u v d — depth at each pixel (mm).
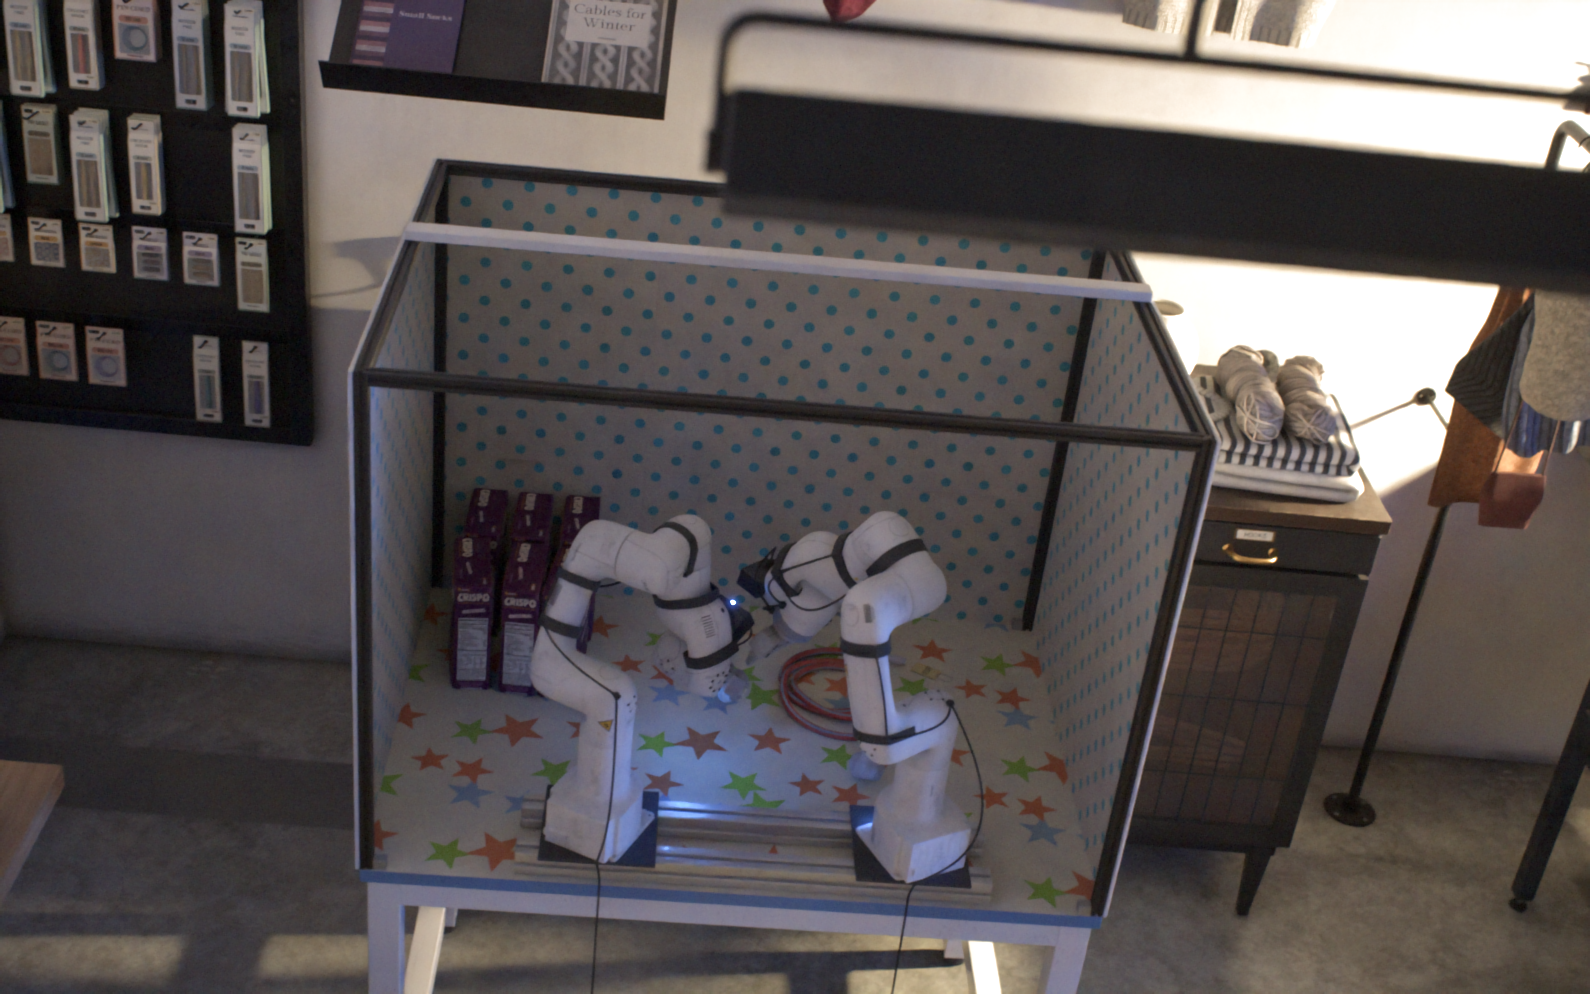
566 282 3257
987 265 3253
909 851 2849
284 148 3995
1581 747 4015
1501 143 4012
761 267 2861
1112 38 3909
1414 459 4386
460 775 3068
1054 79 3953
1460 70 3935
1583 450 4133
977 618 3610
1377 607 4587
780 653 3460
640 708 3272
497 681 3281
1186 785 3983
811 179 871
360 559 2583
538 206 3189
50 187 4059
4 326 4165
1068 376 3360
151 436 4388
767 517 3494
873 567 2787
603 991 3808
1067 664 3286
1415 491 4428
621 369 3341
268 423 4254
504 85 3494
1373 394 4305
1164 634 2666
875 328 3308
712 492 3466
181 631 4654
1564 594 4563
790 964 3926
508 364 3333
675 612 2895
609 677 2775
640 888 2877
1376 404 4317
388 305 2627
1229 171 879
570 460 3429
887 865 2895
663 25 3603
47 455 4416
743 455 3429
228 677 4596
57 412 4308
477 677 3256
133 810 4144
